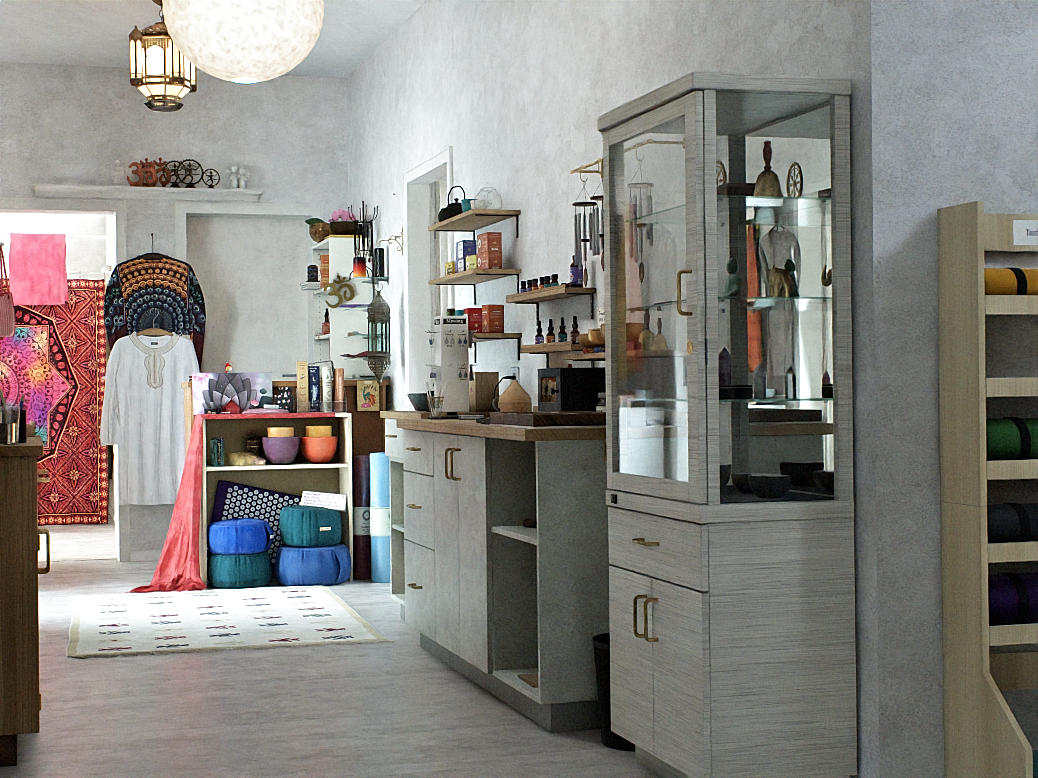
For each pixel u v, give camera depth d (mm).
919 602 3878
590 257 5766
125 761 4498
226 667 5977
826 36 4058
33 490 4463
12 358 12134
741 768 3832
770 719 3853
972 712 3758
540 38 6295
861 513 3913
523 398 6145
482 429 5175
